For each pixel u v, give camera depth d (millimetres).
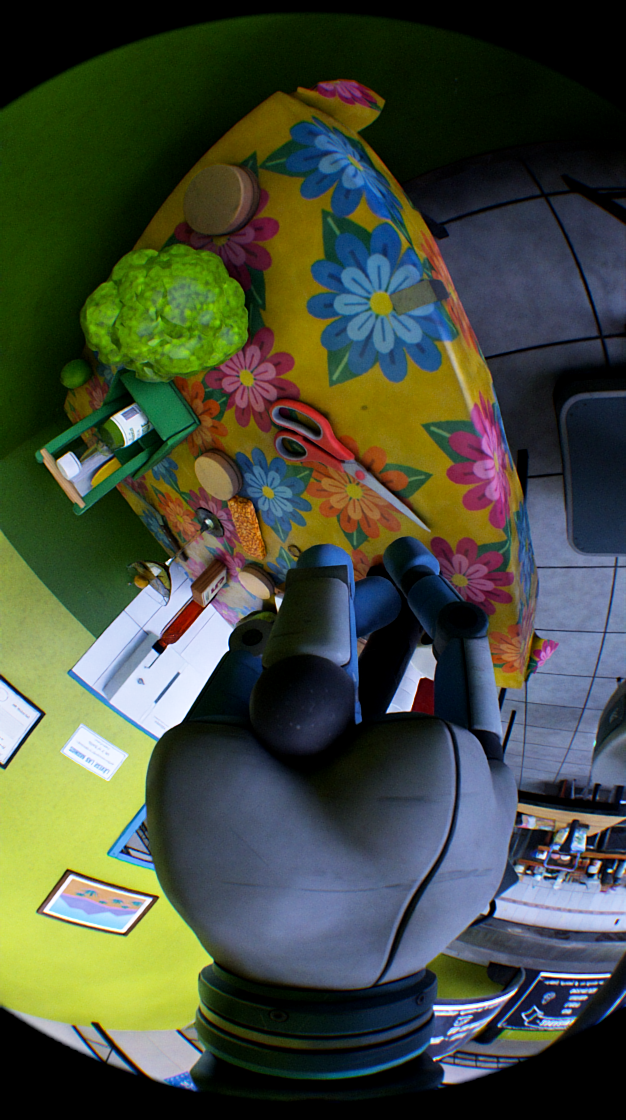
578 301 483
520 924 2084
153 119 89
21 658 810
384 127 202
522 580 365
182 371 231
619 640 1052
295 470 390
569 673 1363
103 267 342
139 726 1099
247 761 53
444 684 103
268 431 367
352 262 192
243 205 166
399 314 207
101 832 892
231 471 433
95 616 1025
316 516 429
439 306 199
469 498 293
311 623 78
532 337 628
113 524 1084
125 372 337
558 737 1816
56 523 926
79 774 893
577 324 527
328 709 56
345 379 275
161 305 183
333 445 323
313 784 52
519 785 2935
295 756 56
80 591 988
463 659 106
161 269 169
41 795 757
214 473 441
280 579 599
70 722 910
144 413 359
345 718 57
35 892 553
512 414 813
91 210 193
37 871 613
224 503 522
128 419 360
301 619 80
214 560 681
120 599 1099
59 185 115
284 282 228
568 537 718
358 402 285
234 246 215
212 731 58
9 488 793
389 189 160
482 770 50
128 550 1127
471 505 297
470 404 233
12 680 774
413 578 151
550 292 513
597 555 690
